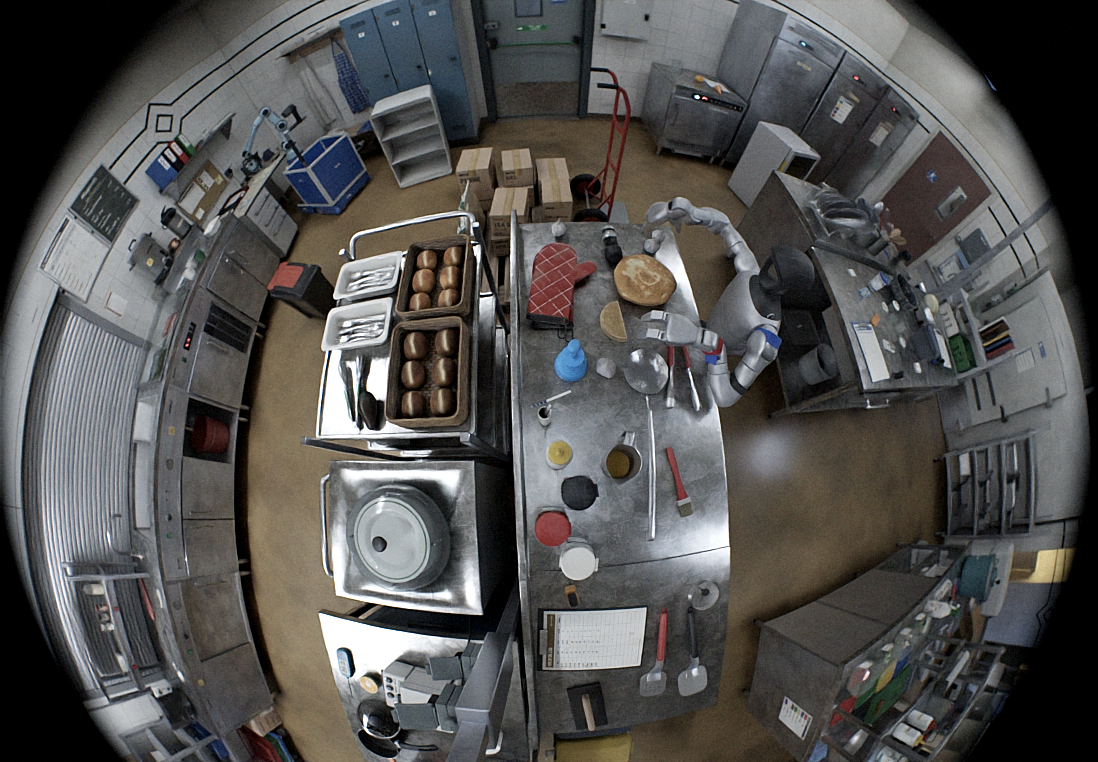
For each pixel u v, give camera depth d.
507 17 1.337
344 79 1.539
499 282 2.016
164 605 0.633
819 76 0.876
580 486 0.693
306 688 1.309
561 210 1.723
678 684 0.678
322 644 1.435
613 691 0.693
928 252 1.282
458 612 0.769
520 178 1.761
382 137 1.775
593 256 1.030
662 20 1.216
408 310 0.943
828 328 1.206
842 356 1.128
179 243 1.084
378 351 0.917
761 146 1.646
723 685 1.337
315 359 1.924
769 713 0.914
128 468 0.825
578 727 0.647
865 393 1.105
